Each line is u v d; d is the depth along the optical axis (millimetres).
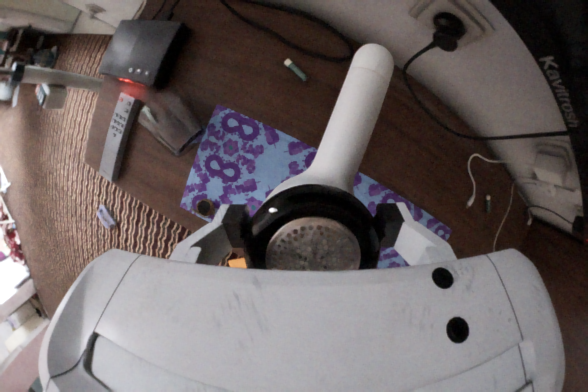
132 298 51
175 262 65
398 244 92
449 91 267
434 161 306
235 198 328
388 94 281
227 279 59
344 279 57
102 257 64
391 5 164
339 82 280
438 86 278
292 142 305
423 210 327
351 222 86
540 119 128
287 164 313
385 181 317
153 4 230
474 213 329
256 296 54
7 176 858
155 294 53
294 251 89
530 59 78
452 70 212
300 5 248
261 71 278
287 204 87
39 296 1387
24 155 802
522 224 335
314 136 303
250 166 314
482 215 329
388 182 318
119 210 900
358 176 316
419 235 78
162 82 268
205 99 289
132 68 236
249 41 264
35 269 1191
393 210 93
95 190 874
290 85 283
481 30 101
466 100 253
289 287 56
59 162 828
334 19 255
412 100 281
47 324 1461
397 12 171
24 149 786
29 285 1181
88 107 746
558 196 187
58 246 1017
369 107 108
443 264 55
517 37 72
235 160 312
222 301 52
